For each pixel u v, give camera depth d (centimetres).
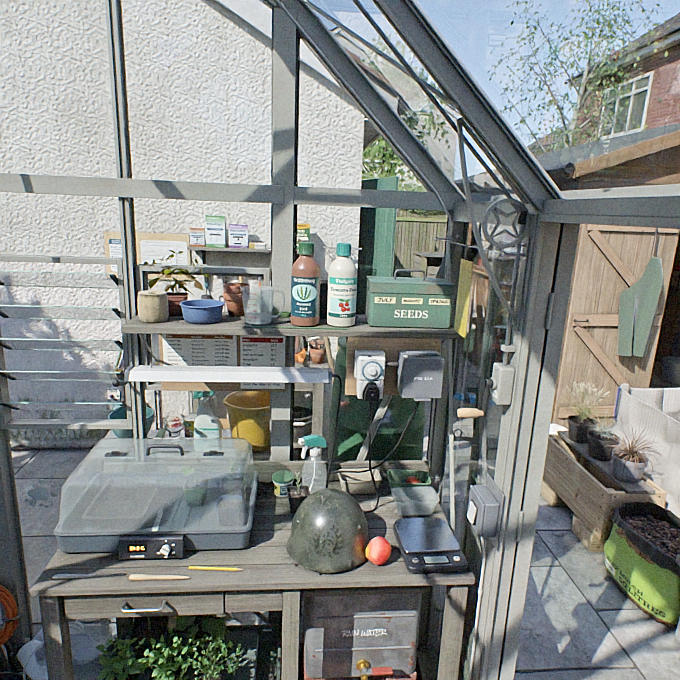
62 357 354.5
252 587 133.9
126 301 167.4
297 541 142.0
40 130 319.0
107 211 333.7
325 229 347.8
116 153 156.3
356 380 155.3
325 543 138.1
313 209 344.0
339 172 339.5
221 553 144.7
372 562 143.4
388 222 339.9
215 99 322.7
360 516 145.0
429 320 156.6
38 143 320.7
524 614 235.0
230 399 202.5
